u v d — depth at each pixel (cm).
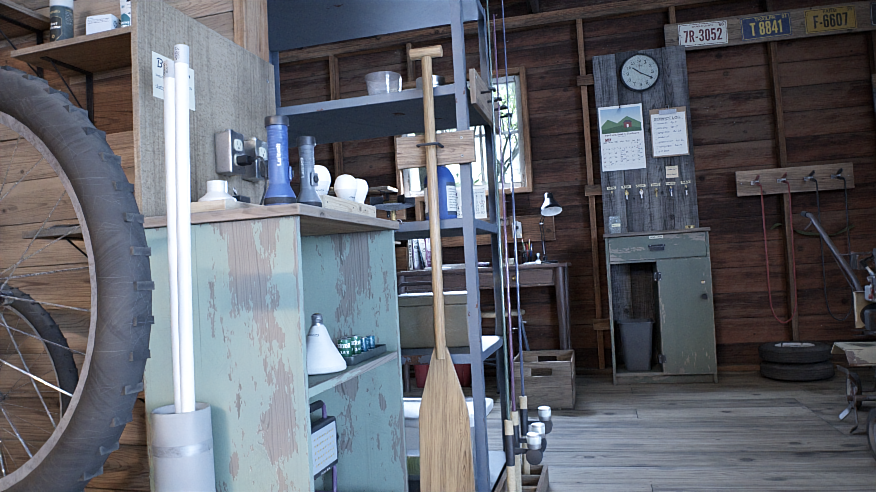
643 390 366.4
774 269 409.4
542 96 448.8
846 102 399.7
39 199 200.2
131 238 57.9
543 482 202.1
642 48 432.2
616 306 422.2
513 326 450.3
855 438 244.1
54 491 58.1
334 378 137.0
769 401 317.6
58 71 183.4
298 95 496.3
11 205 203.2
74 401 58.9
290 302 123.3
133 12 133.7
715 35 410.1
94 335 58.4
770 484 203.1
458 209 446.7
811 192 404.4
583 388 383.4
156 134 137.9
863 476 202.7
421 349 194.9
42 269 199.5
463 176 179.6
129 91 192.0
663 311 379.5
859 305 270.4
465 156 177.3
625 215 421.6
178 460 115.8
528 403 335.0
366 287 181.2
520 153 448.8
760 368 379.5
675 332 377.6
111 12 194.3
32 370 200.1
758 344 411.2
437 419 173.7
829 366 356.4
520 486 192.1
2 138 204.7
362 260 181.6
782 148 401.0
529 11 449.3
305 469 122.1
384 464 179.1
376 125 214.4
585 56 441.8
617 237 388.3
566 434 282.2
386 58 478.5
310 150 138.8
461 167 179.8
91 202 57.5
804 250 405.1
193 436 117.3
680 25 415.6
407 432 302.5
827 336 400.8
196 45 153.8
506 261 194.5
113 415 57.4
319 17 214.8
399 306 198.4
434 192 176.2
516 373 336.7
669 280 378.9
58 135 58.8
